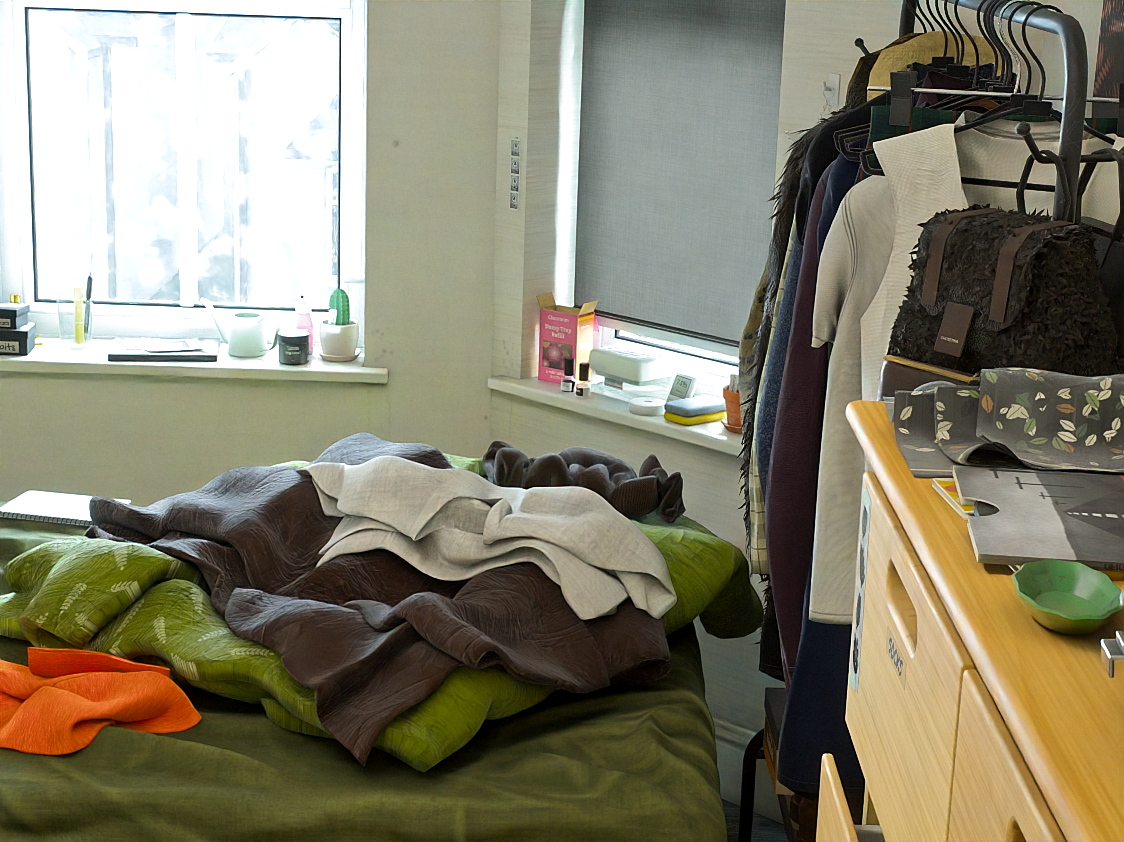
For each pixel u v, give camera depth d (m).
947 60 2.716
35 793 2.386
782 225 2.912
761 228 3.585
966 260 1.951
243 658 2.572
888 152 2.218
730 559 3.010
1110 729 0.926
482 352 3.950
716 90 3.606
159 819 2.396
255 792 2.414
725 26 3.569
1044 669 0.996
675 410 3.605
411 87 3.820
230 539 2.837
